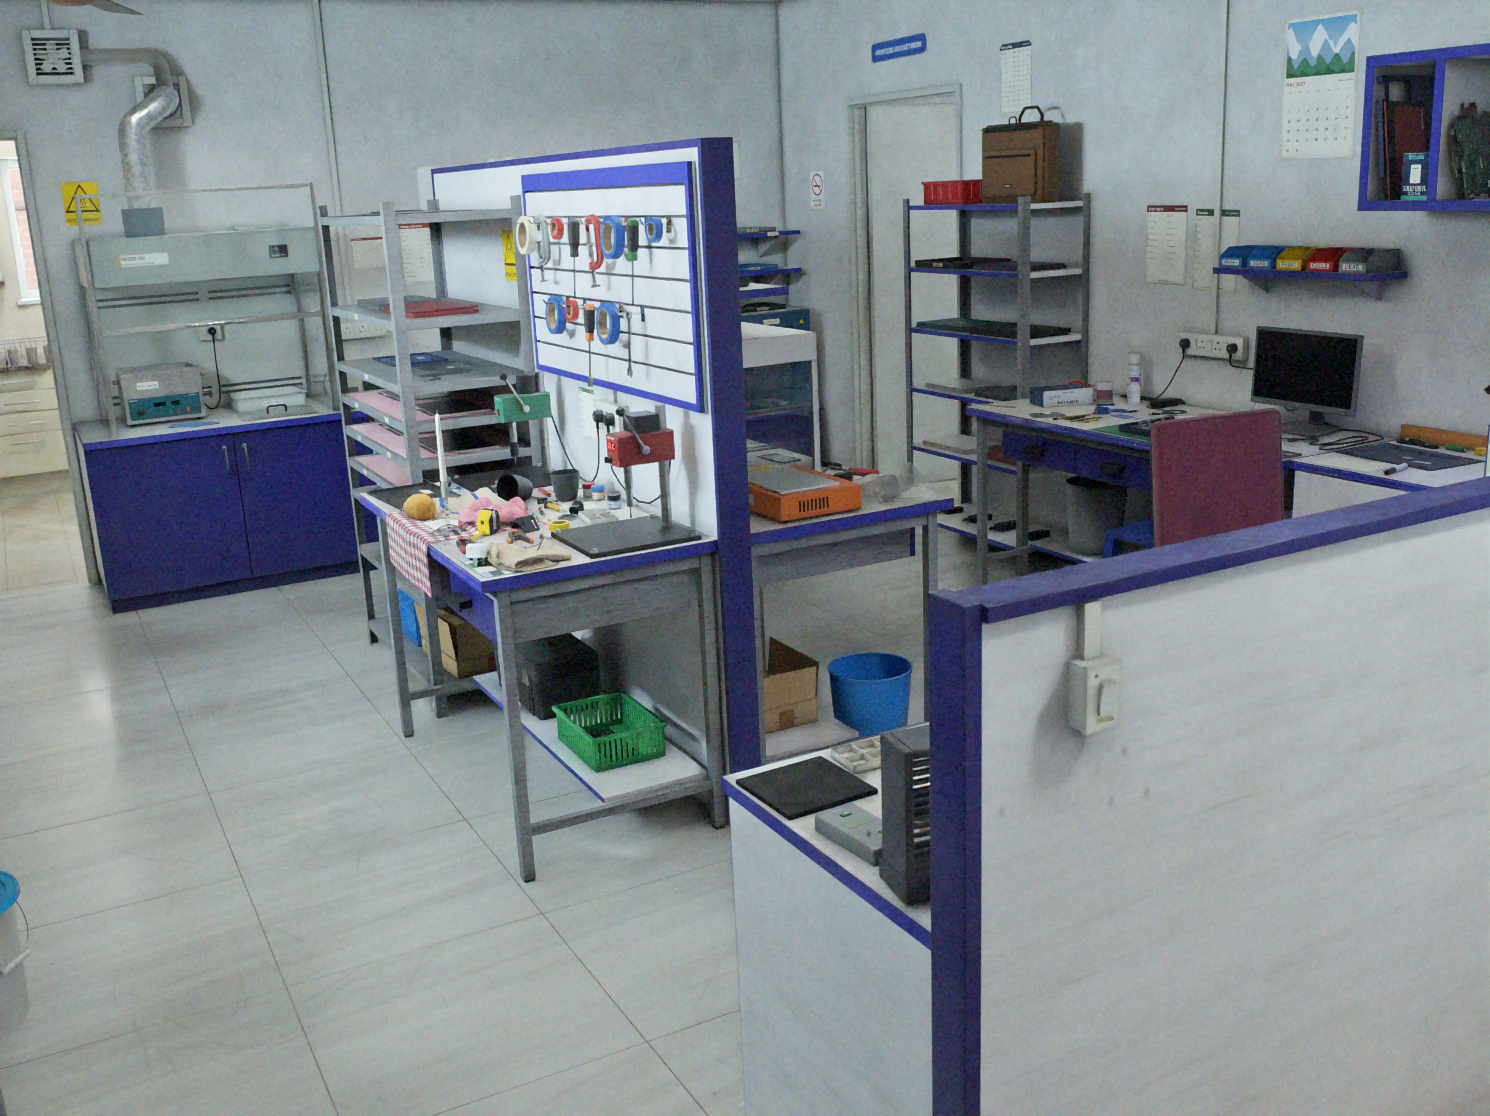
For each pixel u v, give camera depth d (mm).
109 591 5870
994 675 1534
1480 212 4133
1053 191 5521
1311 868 1880
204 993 3031
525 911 3320
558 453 4411
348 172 6603
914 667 4837
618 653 4229
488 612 3348
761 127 7567
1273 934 1871
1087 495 5462
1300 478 4237
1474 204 3835
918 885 1762
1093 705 1569
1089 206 5602
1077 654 1585
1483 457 4170
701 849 3590
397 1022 2893
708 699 3592
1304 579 1747
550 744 3904
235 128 6326
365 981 3051
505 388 4776
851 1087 1963
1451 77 3864
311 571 6313
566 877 3476
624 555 3373
